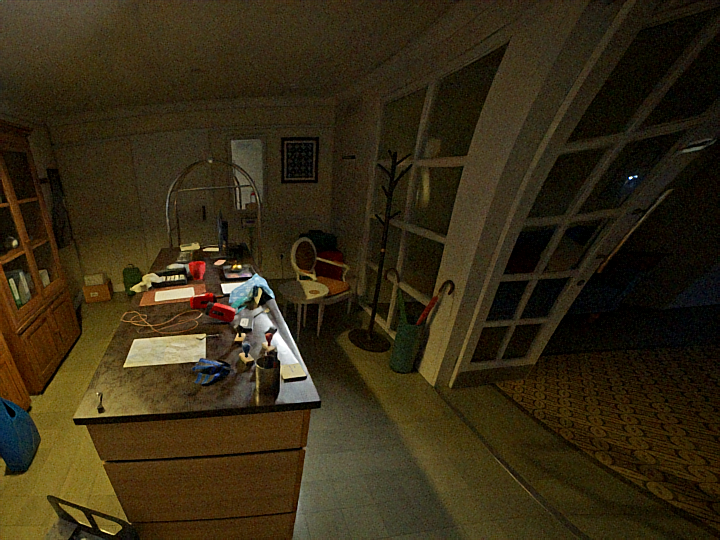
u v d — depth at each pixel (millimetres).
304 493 1747
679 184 3174
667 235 3306
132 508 1221
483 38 1699
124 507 1216
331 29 1856
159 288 1863
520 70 1502
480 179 1733
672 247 3280
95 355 3199
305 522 1596
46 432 2277
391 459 1884
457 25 1841
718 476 1659
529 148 1547
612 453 1774
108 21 1611
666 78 1445
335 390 2499
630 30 1335
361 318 3548
